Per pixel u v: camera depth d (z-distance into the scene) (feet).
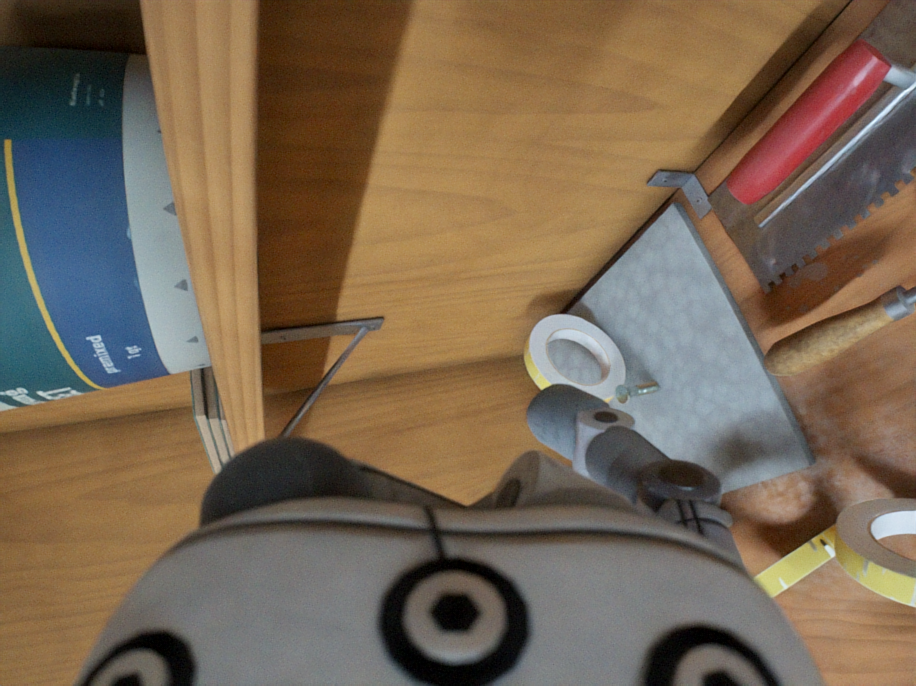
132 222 0.521
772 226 1.347
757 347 1.437
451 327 2.155
